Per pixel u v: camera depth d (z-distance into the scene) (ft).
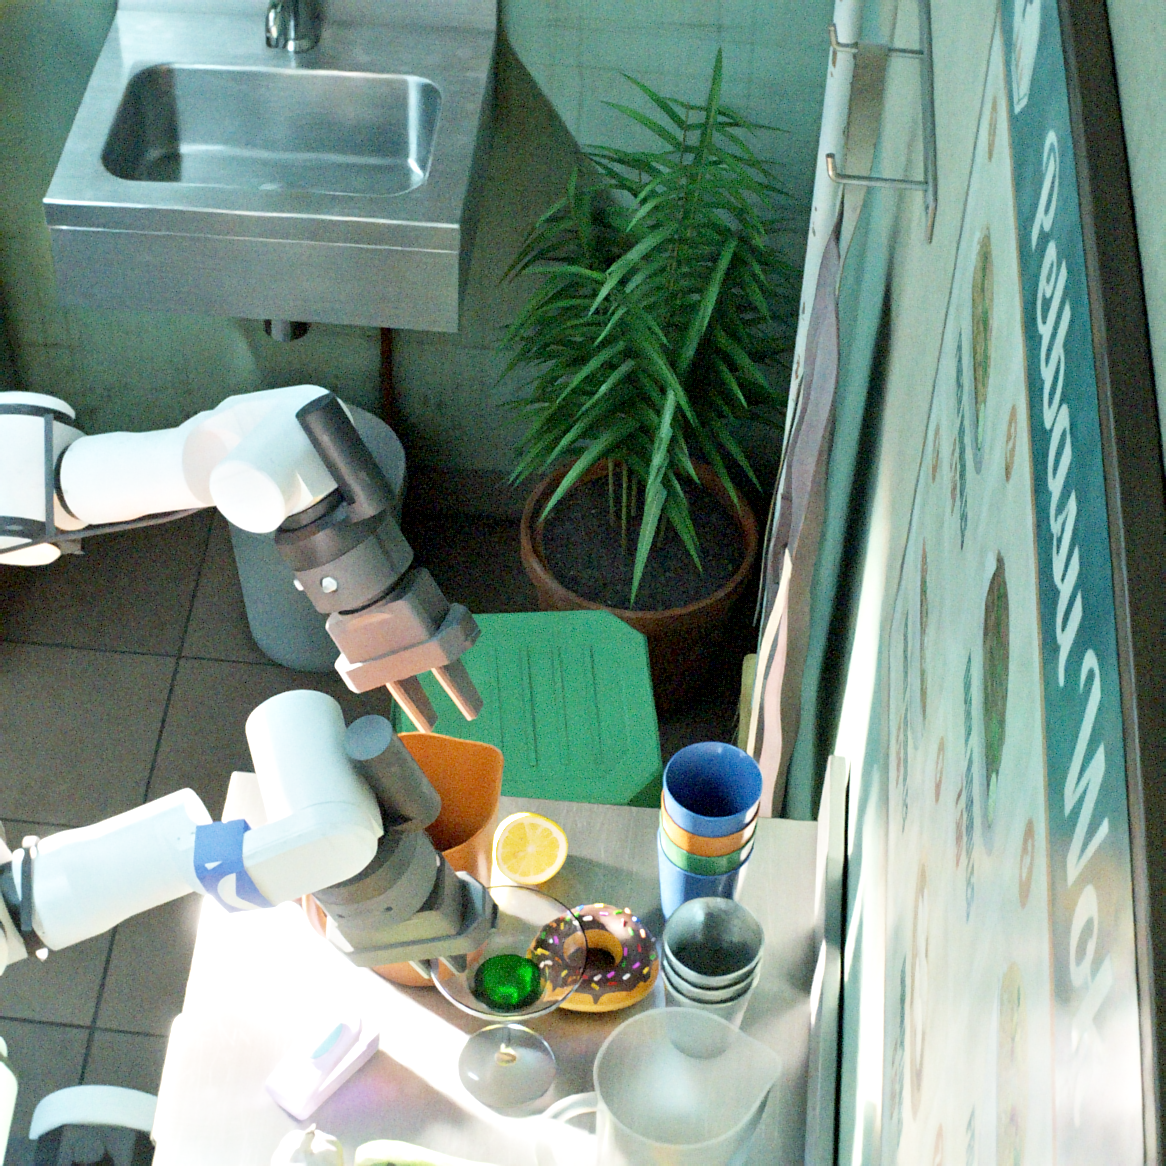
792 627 7.241
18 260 10.944
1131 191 3.112
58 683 11.191
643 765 9.110
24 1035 9.969
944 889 3.995
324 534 6.420
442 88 9.526
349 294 9.285
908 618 4.990
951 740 4.089
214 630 11.424
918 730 4.617
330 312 9.358
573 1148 6.406
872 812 6.102
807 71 9.863
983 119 4.294
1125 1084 2.371
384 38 9.736
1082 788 2.793
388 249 9.107
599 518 10.841
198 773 10.884
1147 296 2.959
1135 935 2.412
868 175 6.274
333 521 6.421
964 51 5.281
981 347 4.107
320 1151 6.218
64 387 11.506
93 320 11.180
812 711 8.783
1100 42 3.309
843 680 7.445
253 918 6.850
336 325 11.091
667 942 6.377
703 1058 6.589
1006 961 3.244
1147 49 3.045
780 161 10.213
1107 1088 2.460
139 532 11.810
